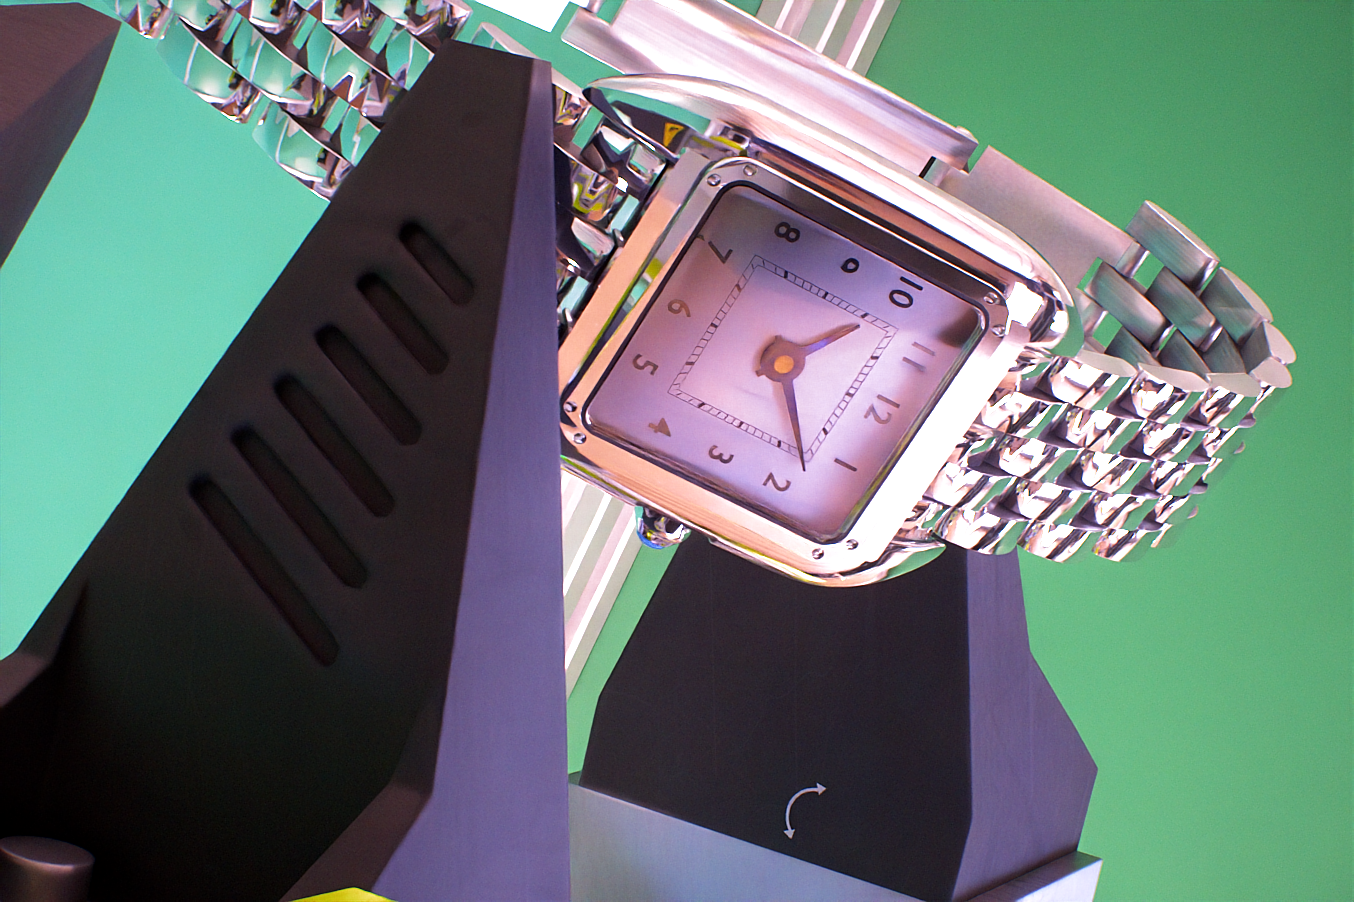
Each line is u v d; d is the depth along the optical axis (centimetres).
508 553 17.6
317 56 18.9
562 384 18.7
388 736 17.1
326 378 17.8
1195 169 92.2
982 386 19.0
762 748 25.9
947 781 25.3
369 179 18.1
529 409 17.9
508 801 17.6
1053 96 95.4
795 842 25.8
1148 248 24.8
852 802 25.6
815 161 18.2
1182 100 92.7
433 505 17.3
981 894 26.1
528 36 91.8
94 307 84.5
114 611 17.8
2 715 17.4
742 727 26.0
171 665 17.6
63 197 81.8
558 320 18.7
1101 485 20.7
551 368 18.2
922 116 24.6
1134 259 24.9
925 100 98.1
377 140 18.2
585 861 26.6
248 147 85.8
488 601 17.4
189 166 84.5
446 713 16.9
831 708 25.7
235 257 87.4
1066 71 95.2
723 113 18.1
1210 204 91.7
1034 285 18.8
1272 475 89.6
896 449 19.1
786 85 24.3
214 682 17.5
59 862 17.2
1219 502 90.5
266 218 87.6
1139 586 91.7
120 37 80.7
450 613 17.0
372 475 17.6
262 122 19.2
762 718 25.9
